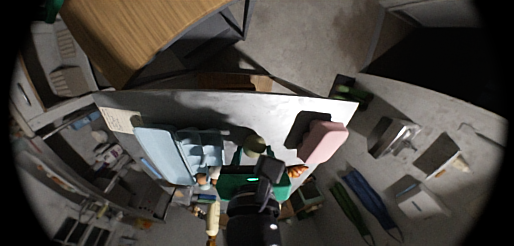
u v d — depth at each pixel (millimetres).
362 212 877
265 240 68
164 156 278
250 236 74
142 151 263
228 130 260
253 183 137
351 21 804
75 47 378
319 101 250
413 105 597
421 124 532
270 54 944
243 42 858
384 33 869
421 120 534
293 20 791
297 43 910
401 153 669
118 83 242
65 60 381
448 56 907
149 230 1111
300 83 1143
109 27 154
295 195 2199
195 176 302
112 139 916
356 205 983
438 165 365
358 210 890
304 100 243
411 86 598
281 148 327
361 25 825
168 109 208
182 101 204
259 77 864
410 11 530
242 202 102
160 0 160
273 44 896
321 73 1105
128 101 180
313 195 1828
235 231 82
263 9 721
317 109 263
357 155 1139
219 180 141
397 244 384
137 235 956
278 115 256
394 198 618
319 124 238
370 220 750
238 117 243
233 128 259
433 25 526
